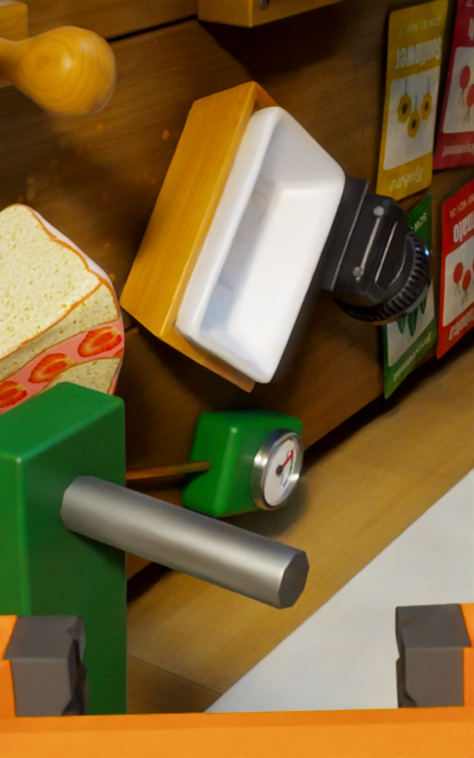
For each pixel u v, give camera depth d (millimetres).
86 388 365
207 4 674
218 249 657
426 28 870
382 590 747
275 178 725
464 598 741
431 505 918
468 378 1091
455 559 775
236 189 662
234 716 175
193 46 684
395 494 930
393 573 761
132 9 639
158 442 743
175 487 768
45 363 561
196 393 763
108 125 645
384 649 700
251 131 667
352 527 892
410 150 890
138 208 679
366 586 750
